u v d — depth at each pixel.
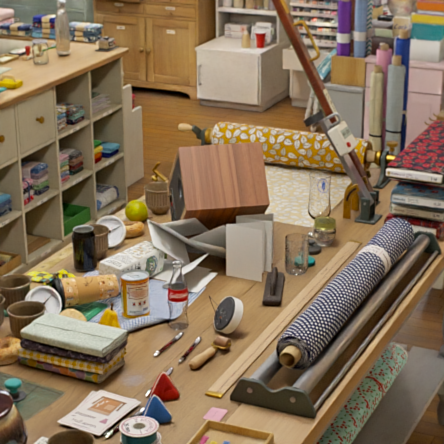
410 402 3.807
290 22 3.601
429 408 4.306
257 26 7.938
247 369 2.737
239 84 7.876
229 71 7.872
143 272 2.993
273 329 2.912
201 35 8.071
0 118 4.991
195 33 8.027
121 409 2.554
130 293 2.950
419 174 3.318
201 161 3.193
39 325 2.748
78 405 2.595
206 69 7.942
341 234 3.498
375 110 5.081
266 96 7.959
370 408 3.653
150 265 3.189
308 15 7.721
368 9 6.025
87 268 3.258
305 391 2.519
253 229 3.141
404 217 3.466
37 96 5.217
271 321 2.967
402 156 3.436
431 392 3.865
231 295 3.114
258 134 4.024
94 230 3.374
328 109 3.651
